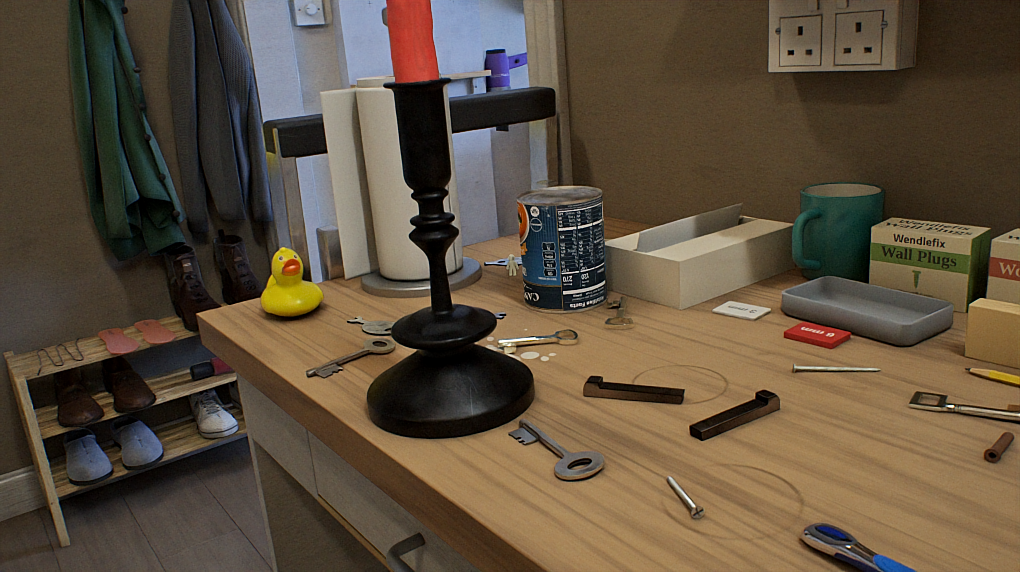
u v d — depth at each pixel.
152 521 2.092
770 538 0.438
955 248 0.723
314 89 2.464
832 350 0.675
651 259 0.814
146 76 2.178
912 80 0.812
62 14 2.036
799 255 0.809
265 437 0.914
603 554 0.436
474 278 0.942
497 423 0.587
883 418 0.556
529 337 0.737
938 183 0.815
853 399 0.587
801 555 0.422
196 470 2.336
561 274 0.804
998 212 0.776
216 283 2.393
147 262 2.266
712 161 1.039
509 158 2.951
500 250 1.078
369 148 0.895
